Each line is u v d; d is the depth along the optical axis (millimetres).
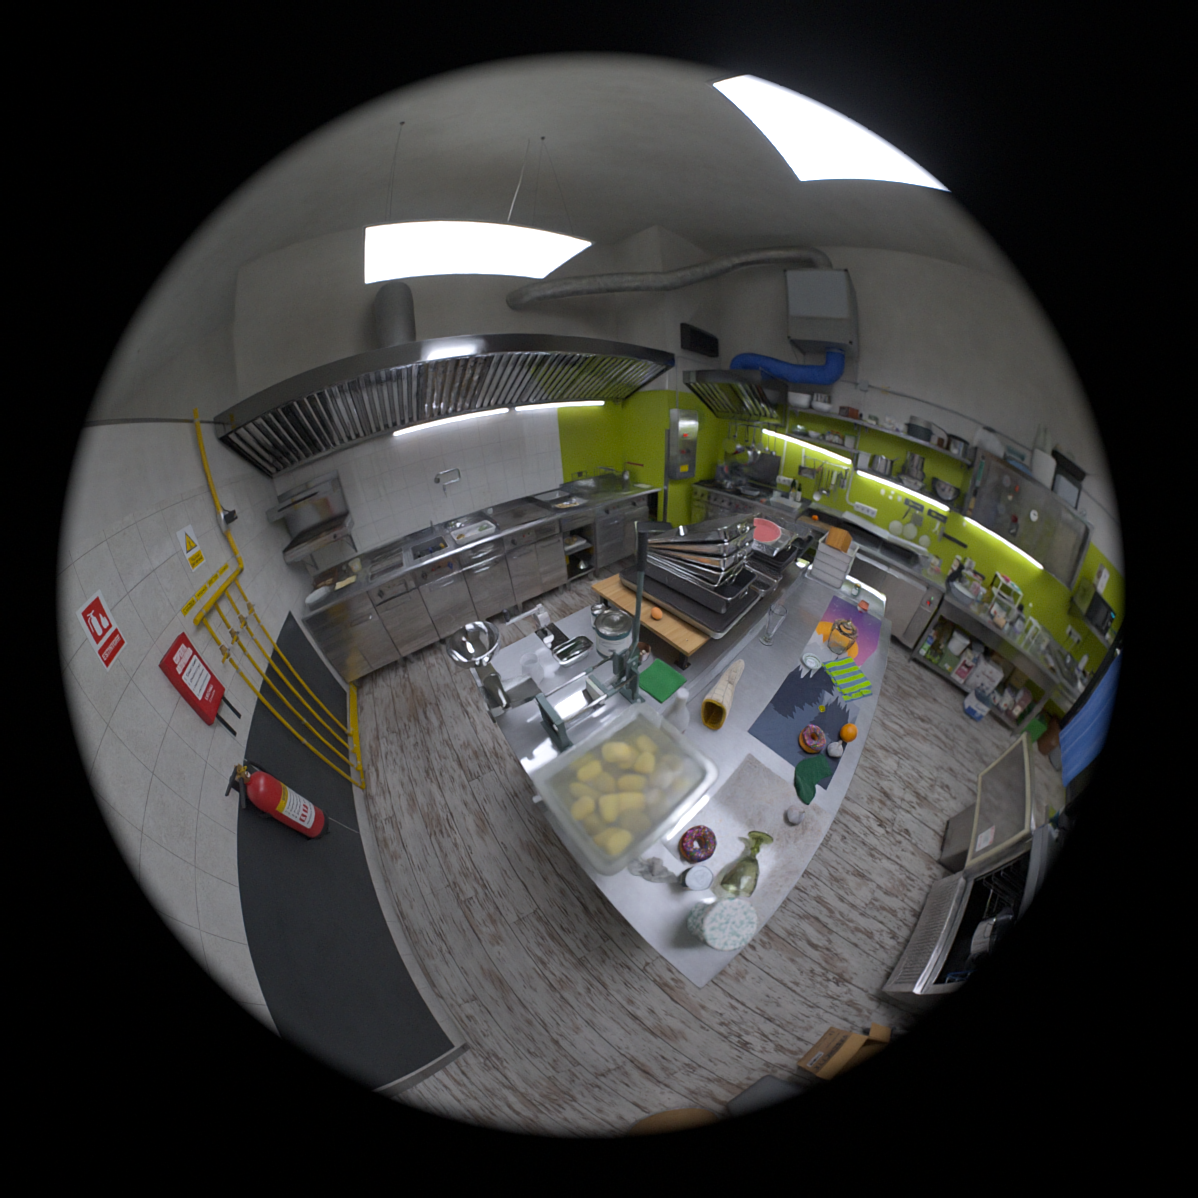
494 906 899
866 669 963
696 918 370
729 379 2234
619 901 485
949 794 714
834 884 713
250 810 399
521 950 709
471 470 2565
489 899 928
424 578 2082
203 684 410
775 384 2182
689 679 1090
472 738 1773
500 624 2794
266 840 385
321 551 1936
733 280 2037
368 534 2187
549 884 1022
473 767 1593
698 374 2464
